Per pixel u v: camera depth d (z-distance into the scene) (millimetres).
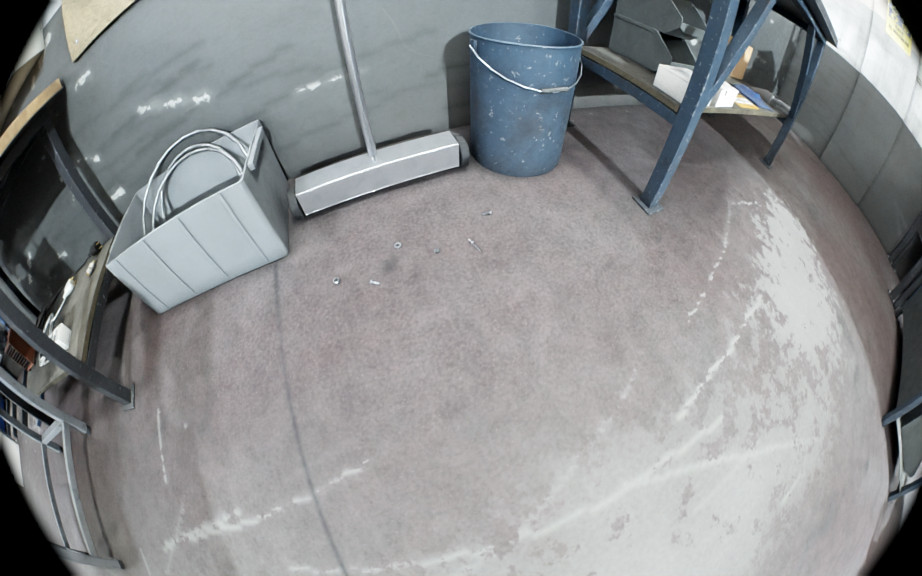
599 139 932
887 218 655
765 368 480
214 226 501
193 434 412
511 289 614
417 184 791
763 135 1200
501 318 579
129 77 301
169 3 243
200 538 280
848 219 848
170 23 288
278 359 525
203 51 408
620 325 565
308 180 677
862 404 322
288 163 791
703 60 397
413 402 492
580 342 549
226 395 472
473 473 426
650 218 729
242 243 571
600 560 323
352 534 356
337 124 773
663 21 511
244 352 528
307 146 781
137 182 517
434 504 396
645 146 930
